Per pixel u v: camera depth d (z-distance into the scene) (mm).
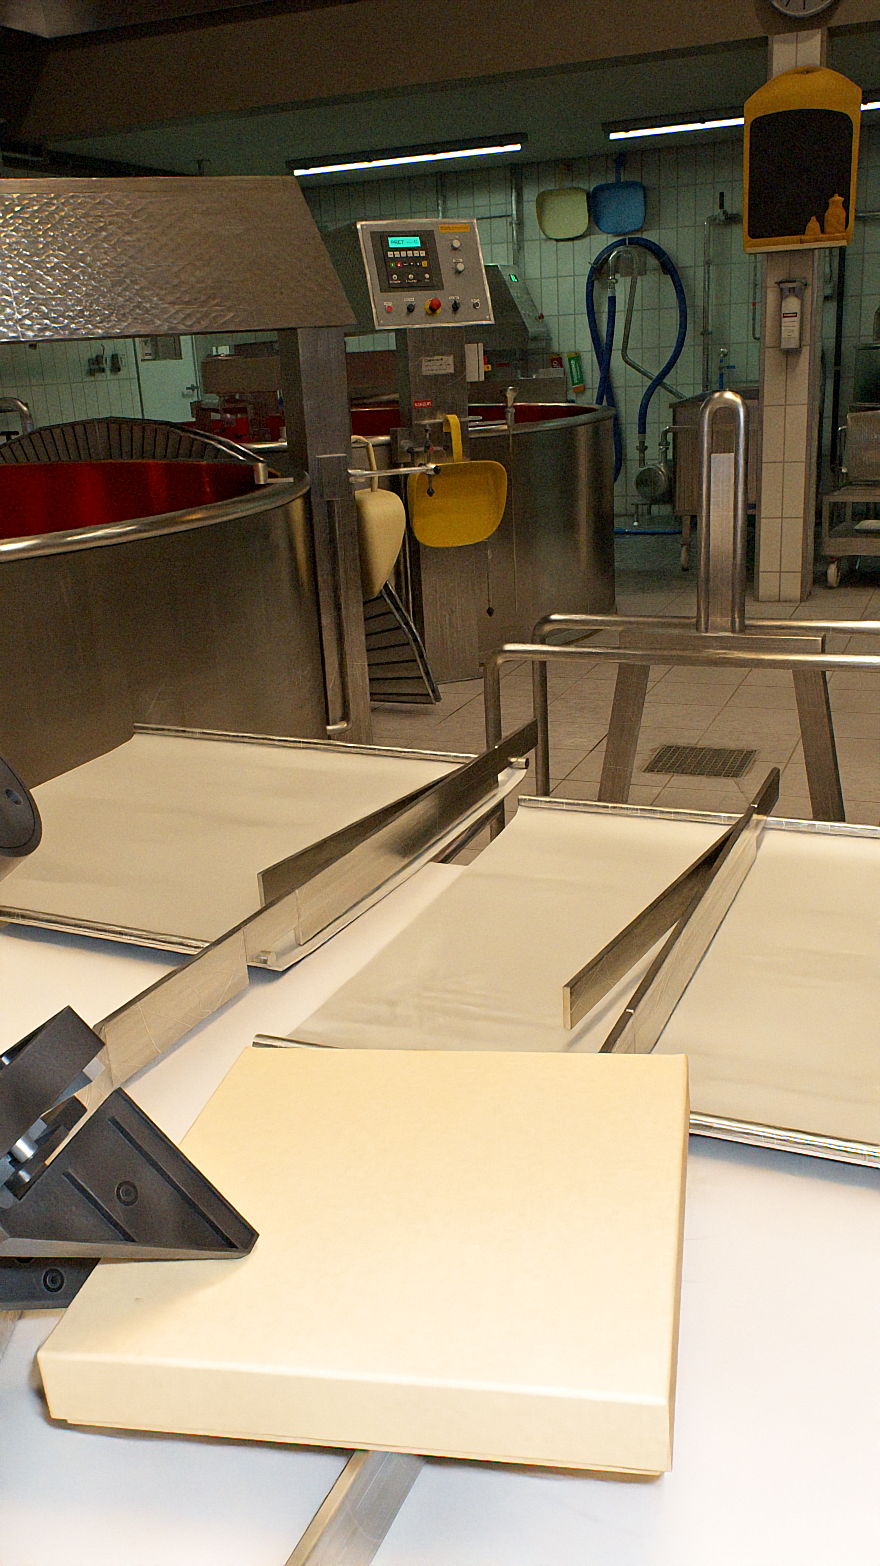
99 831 1103
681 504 7052
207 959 767
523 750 1169
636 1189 475
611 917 882
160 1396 419
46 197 3203
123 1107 454
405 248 4676
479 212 9309
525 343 8981
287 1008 791
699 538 1676
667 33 5676
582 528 5578
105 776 1243
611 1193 474
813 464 6122
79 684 2609
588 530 5629
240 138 7402
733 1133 612
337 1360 407
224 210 3352
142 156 7845
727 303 8884
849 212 5617
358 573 3868
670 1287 425
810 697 1677
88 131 6858
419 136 7685
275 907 828
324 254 3469
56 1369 424
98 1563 432
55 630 2550
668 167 8755
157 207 3296
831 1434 465
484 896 927
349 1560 405
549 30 5848
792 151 5624
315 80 6305
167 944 846
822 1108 651
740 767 3919
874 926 845
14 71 6876
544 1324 414
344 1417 407
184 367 9090
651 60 5889
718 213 8607
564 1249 447
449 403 4800
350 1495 401
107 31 6617
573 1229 457
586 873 953
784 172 5660
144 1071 730
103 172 7896
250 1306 435
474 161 8854
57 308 3281
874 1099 657
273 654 3117
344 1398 404
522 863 977
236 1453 472
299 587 3283
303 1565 377
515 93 6536
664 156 8743
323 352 3652
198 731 1308
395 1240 461
